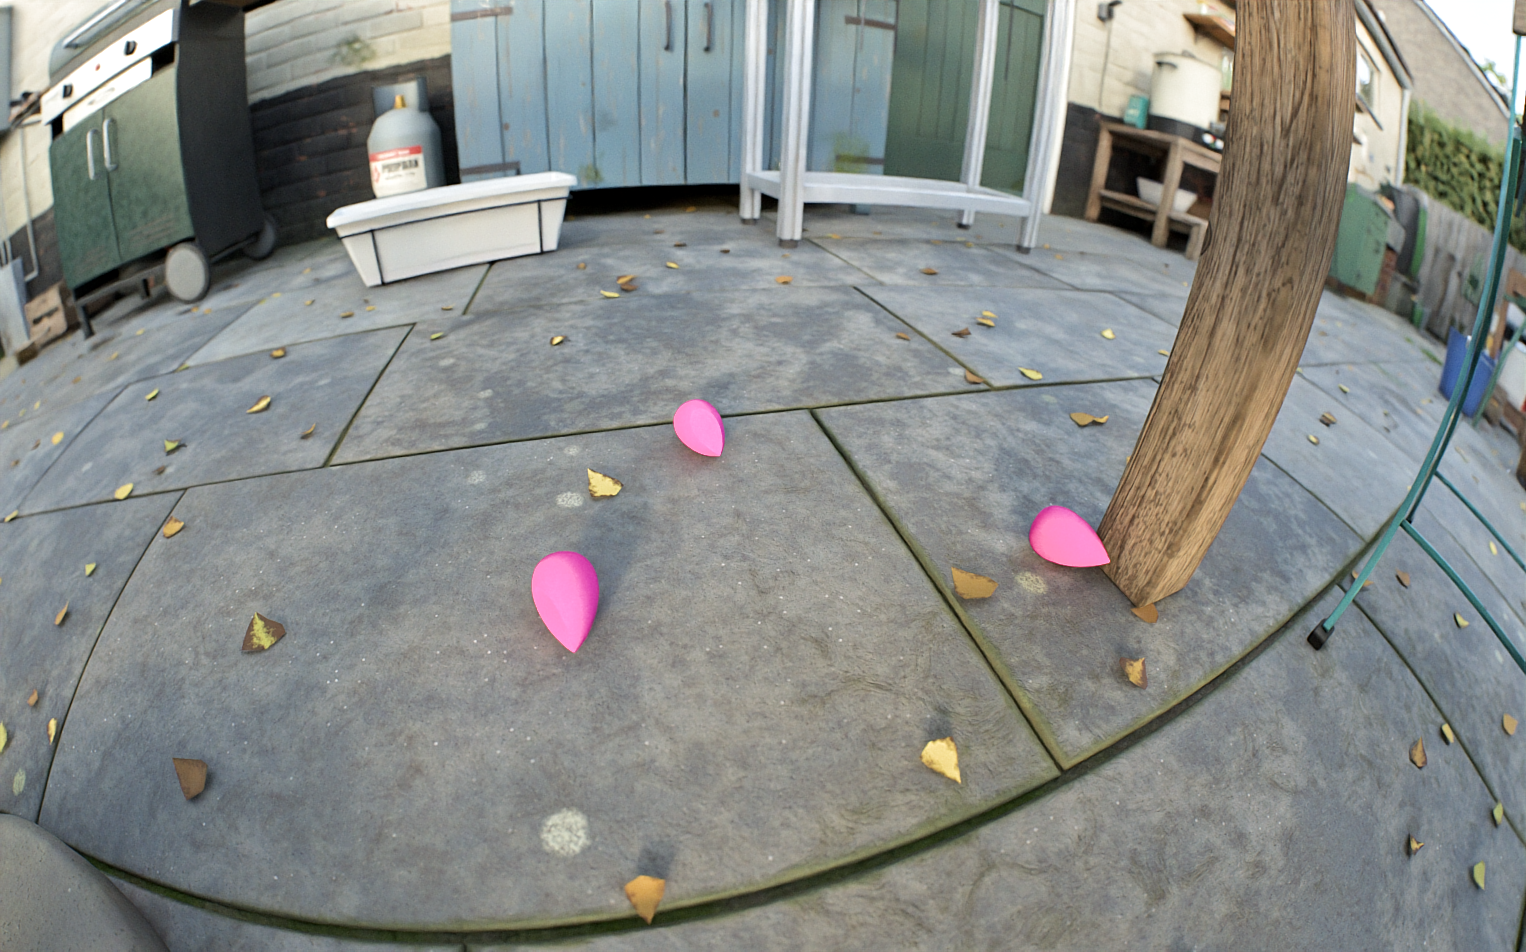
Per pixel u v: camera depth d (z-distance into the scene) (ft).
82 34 1.353
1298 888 0.446
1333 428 1.942
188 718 0.704
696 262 3.366
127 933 0.232
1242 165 0.661
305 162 4.613
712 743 0.850
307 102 4.257
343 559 1.138
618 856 0.679
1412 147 8.329
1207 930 0.465
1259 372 0.732
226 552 1.103
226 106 3.186
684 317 2.496
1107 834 0.660
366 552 1.166
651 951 0.560
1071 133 6.757
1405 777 0.494
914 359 2.186
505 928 0.567
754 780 0.796
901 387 1.965
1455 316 8.252
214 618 0.925
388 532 1.231
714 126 4.412
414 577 1.116
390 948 0.496
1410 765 0.509
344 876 0.569
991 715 0.884
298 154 4.536
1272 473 1.558
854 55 4.297
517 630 1.023
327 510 1.281
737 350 2.189
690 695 0.928
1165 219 6.093
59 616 0.754
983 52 4.081
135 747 0.597
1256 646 0.947
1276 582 1.097
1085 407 1.909
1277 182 0.602
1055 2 3.131
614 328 2.372
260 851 0.551
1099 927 0.533
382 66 4.364
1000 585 1.152
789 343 2.267
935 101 6.303
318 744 0.749
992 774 0.787
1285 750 0.697
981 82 4.242
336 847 0.605
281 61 3.865
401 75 4.501
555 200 3.396
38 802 0.338
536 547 1.224
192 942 0.349
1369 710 0.690
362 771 0.727
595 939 0.568
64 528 1.040
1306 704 0.769
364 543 1.191
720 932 0.589
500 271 3.257
